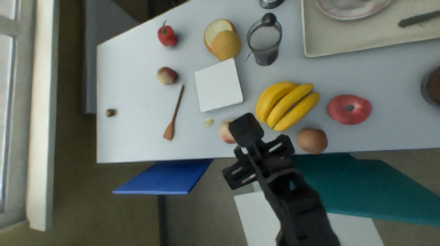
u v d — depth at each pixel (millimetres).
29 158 753
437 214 298
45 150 701
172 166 746
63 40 923
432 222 287
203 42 615
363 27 421
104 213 998
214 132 566
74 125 914
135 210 1208
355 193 383
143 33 751
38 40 821
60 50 902
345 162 531
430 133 358
